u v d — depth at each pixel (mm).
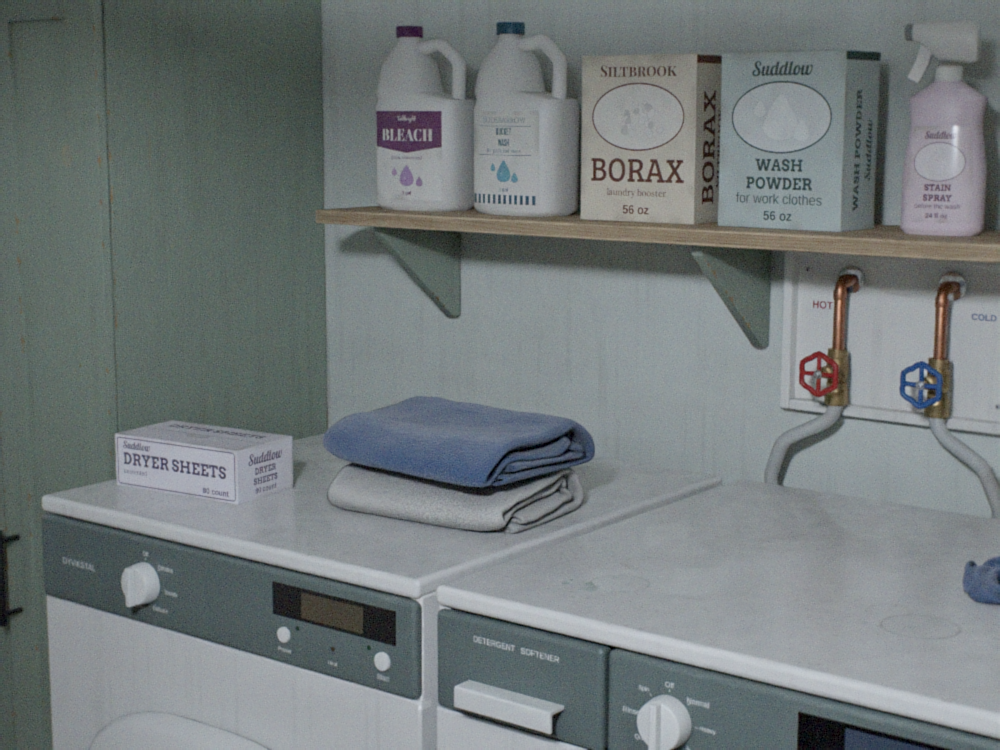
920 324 2266
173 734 2075
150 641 2147
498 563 1957
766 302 2397
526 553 2002
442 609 1823
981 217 2066
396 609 1859
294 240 2882
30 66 2615
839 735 1528
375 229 2598
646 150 2302
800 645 1618
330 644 1932
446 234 2719
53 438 2701
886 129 2267
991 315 2202
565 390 2661
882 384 2312
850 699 1520
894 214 2275
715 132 2299
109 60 2524
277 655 1991
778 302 2403
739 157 2216
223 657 2061
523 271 2683
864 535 2042
